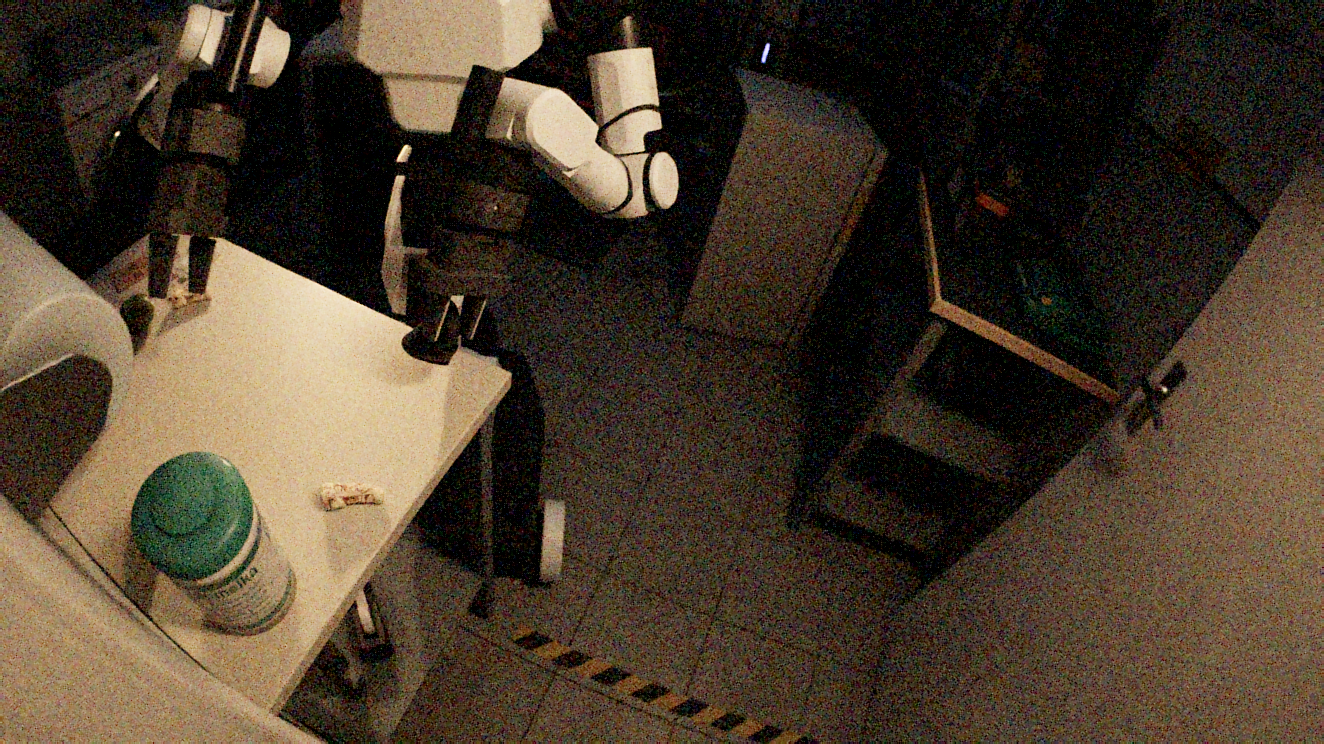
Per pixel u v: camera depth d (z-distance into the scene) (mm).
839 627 1437
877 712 1217
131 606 376
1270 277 502
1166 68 971
